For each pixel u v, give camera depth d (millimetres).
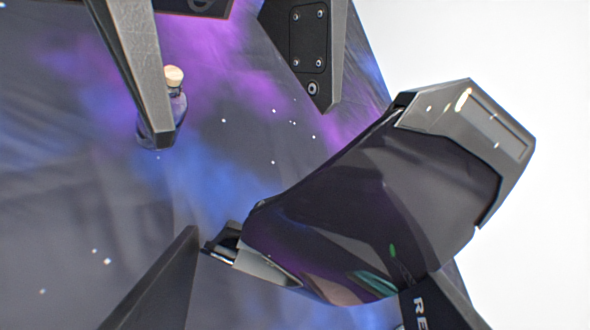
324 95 145
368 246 77
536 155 400
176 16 393
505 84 437
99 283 226
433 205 71
